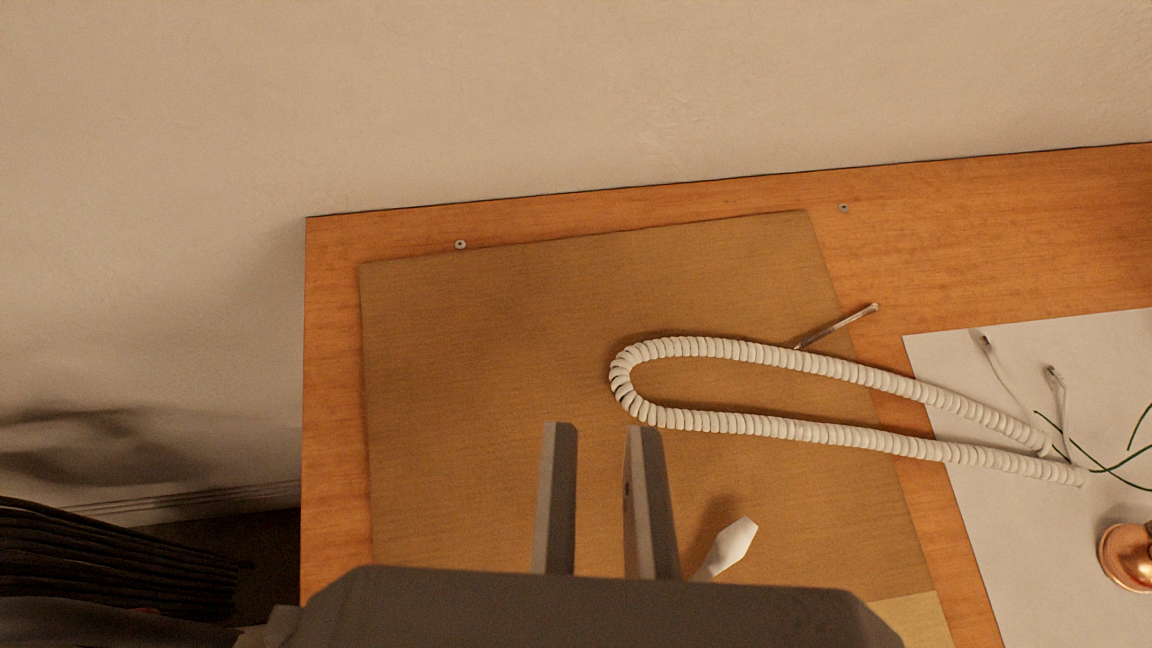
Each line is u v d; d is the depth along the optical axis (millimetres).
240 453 948
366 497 401
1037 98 461
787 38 384
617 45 373
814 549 393
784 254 467
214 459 958
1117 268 477
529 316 444
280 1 321
